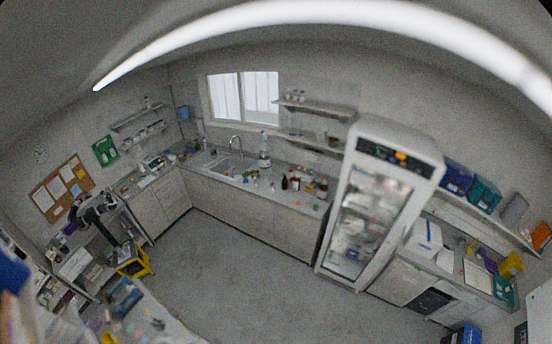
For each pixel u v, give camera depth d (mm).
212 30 347
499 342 800
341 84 1253
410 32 294
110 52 341
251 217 2284
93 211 1437
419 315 1815
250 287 2223
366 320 1880
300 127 1668
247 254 2530
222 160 2387
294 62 1299
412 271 1427
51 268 1400
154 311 1131
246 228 2534
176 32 356
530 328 411
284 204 1785
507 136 614
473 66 295
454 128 932
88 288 1907
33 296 354
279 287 2215
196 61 1693
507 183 801
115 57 449
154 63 1297
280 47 1236
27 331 239
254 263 2438
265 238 2438
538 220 633
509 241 994
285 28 635
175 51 937
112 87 1471
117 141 1932
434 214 1466
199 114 2330
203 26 324
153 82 1917
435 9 93
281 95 1608
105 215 1814
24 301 320
